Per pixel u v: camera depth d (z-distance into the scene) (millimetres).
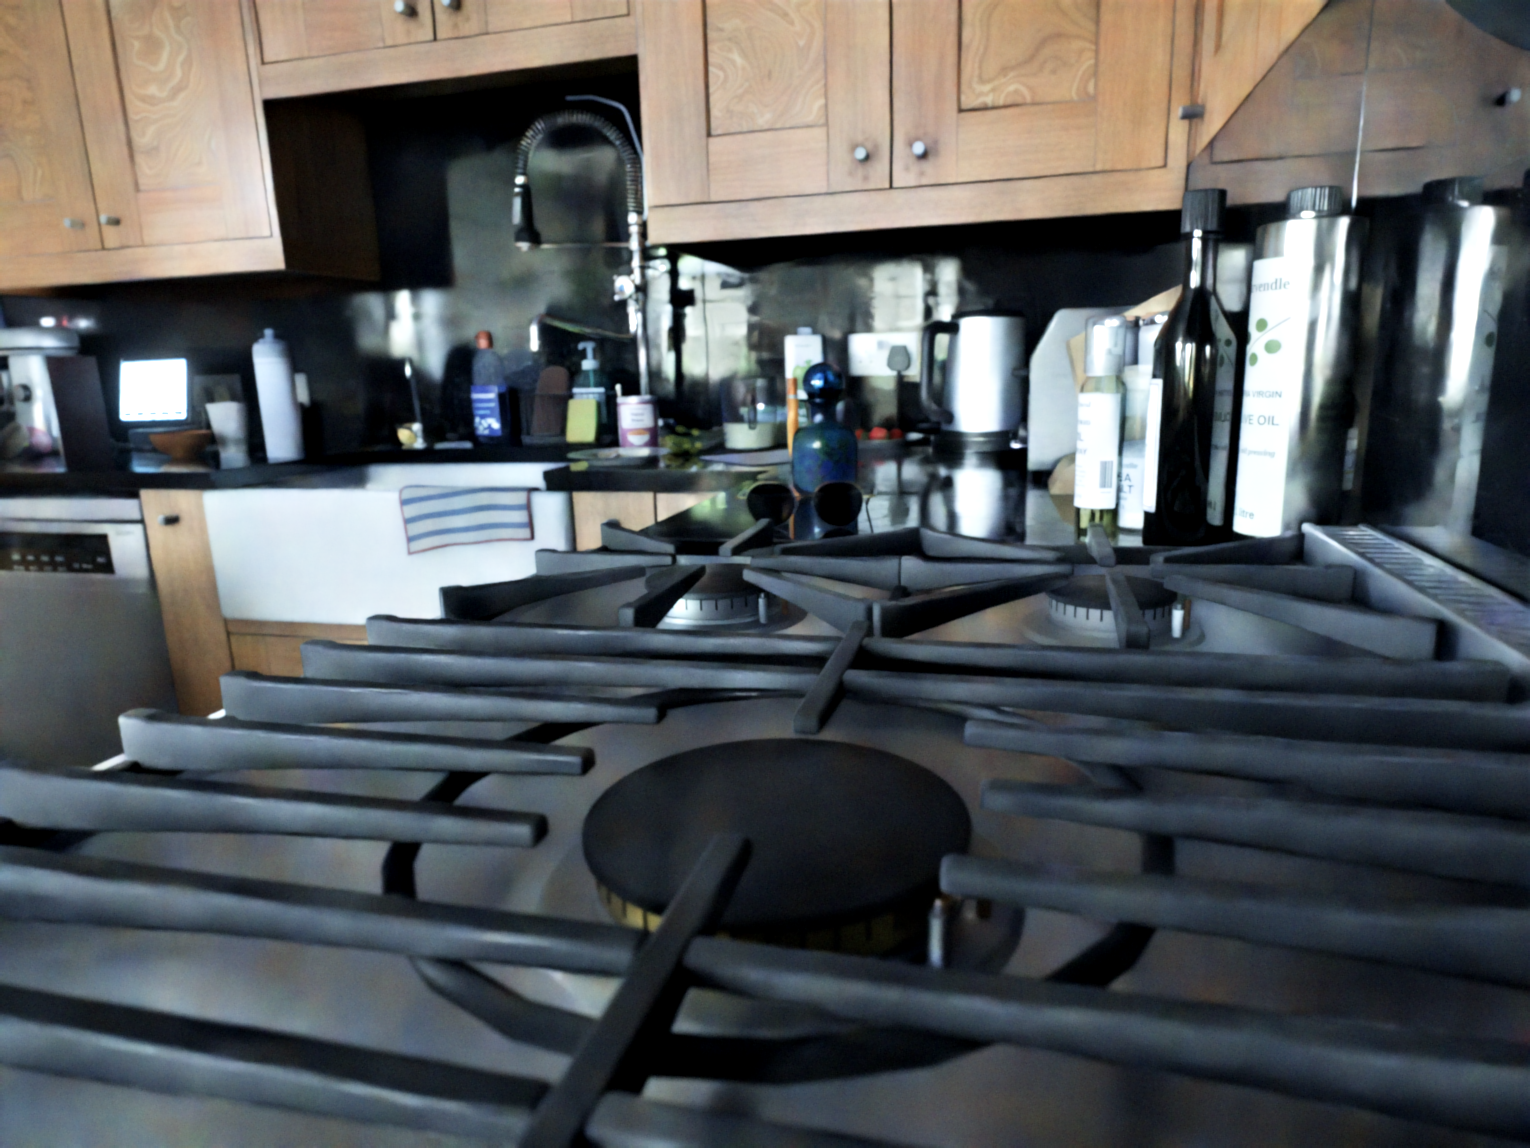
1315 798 367
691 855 281
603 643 477
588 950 216
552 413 2122
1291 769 311
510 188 2169
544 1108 169
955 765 407
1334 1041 179
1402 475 636
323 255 2108
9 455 2154
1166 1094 223
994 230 1928
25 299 2588
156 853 353
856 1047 197
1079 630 573
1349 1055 177
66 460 1915
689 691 417
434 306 2282
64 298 2554
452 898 317
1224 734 431
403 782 408
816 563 635
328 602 1759
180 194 2024
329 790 402
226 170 1983
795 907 256
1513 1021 244
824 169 1680
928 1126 216
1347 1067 177
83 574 1922
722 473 1513
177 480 1790
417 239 2255
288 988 272
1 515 1943
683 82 1709
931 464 1497
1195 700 361
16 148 2113
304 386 2414
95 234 2101
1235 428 1141
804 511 1064
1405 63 650
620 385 2087
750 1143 160
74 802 318
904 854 280
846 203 1687
